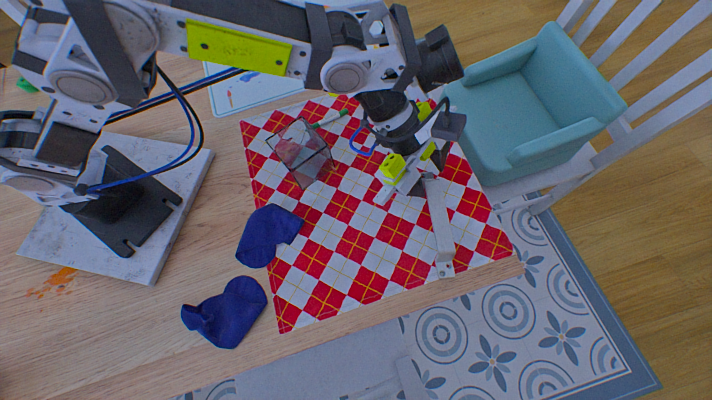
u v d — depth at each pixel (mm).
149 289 484
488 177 773
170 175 545
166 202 524
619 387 1001
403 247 481
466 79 832
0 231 543
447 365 1056
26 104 659
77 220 522
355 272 471
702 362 1015
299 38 277
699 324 1057
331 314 449
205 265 493
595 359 1035
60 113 298
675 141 1330
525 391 1013
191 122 415
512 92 834
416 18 1742
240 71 367
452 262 466
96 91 269
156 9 223
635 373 1013
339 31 293
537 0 1729
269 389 672
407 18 325
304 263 482
